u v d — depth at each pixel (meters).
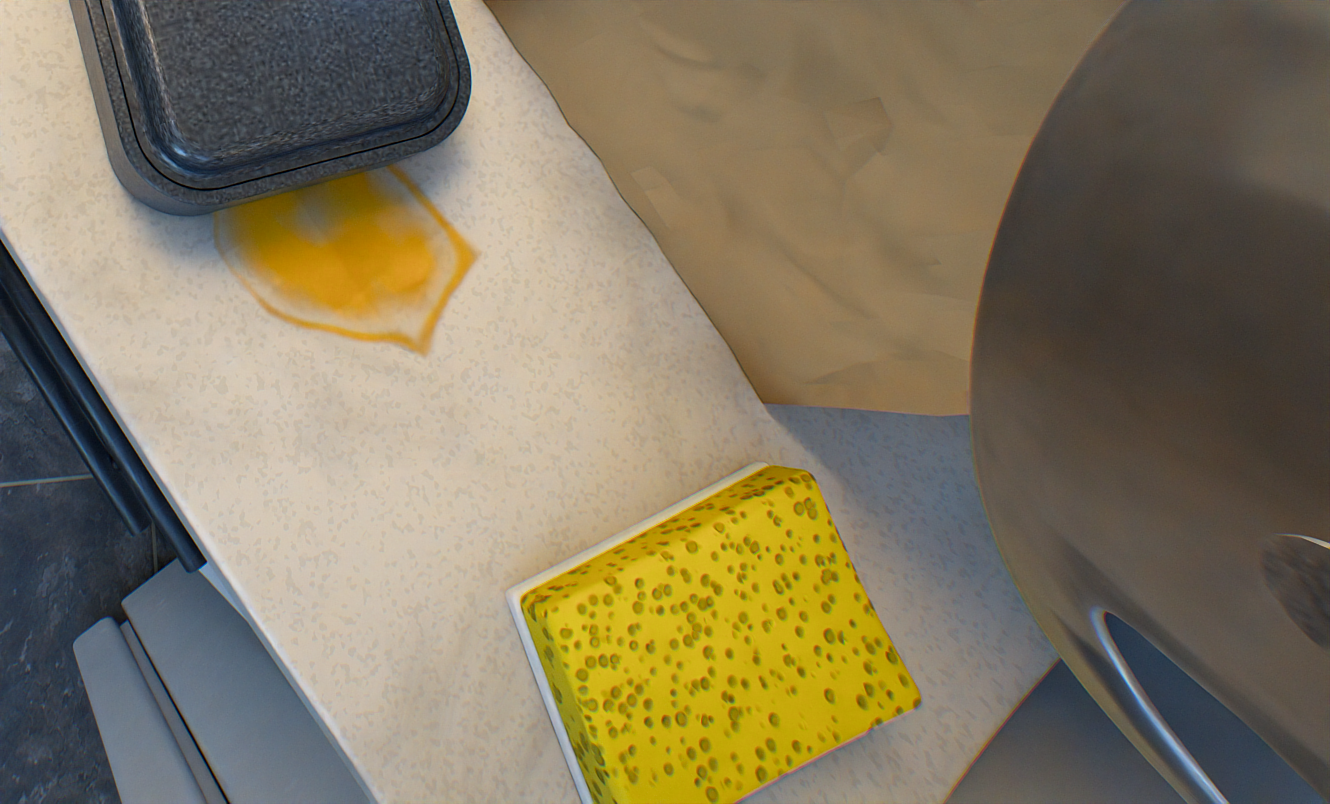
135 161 0.293
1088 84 0.051
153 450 0.306
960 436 0.358
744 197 0.311
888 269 0.274
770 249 0.312
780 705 0.294
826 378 0.316
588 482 0.328
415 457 0.320
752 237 0.316
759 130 0.295
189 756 0.710
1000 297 0.054
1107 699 0.058
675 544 0.301
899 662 0.304
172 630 0.919
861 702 0.299
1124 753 0.365
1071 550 0.052
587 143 0.358
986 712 0.334
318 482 0.312
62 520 1.131
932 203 0.252
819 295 0.301
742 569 0.302
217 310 0.320
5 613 1.095
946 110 0.239
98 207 0.320
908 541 0.344
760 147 0.298
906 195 0.259
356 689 0.299
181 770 0.678
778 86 0.282
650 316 0.347
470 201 0.345
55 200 0.318
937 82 0.238
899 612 0.337
